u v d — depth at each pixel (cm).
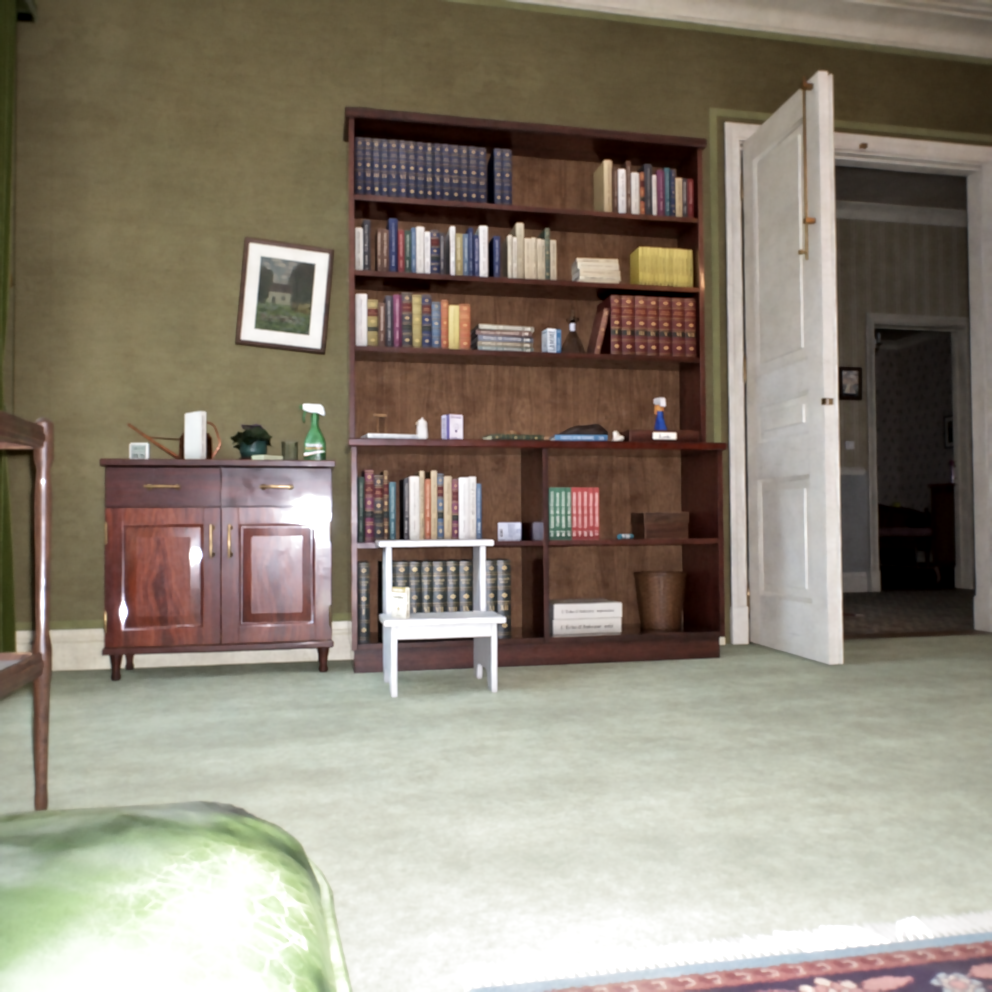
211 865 29.4
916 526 956.4
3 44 321.1
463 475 374.9
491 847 151.4
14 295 337.6
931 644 395.0
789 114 366.1
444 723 245.7
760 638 392.7
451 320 356.3
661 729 236.7
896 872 139.4
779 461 375.2
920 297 708.3
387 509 337.9
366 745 221.9
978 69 437.9
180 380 355.0
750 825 161.4
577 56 394.2
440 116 352.6
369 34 375.0
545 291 372.6
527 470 368.1
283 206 365.5
